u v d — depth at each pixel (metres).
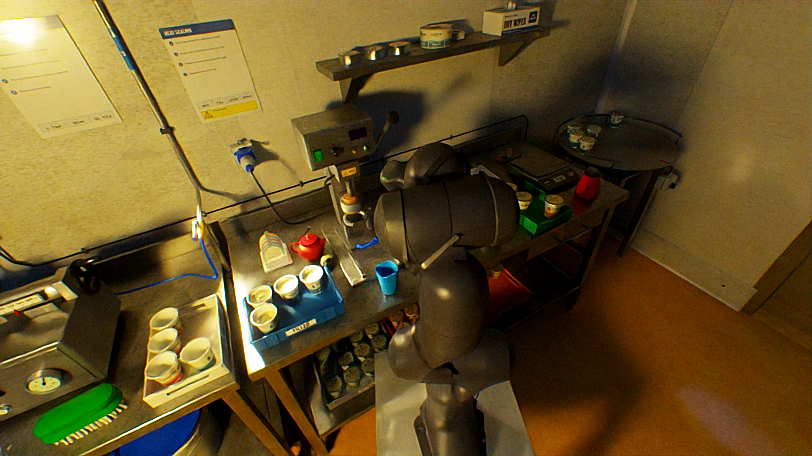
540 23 1.627
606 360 1.703
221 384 0.883
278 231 1.385
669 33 1.733
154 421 0.825
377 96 1.426
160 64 1.034
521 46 1.478
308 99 1.298
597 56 1.939
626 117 1.936
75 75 0.955
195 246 1.321
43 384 0.802
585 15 1.735
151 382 0.873
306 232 1.362
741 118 1.597
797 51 1.373
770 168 1.567
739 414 1.471
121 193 1.166
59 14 0.883
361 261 1.189
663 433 1.436
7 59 0.878
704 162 1.790
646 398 1.549
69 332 0.828
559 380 1.642
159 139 1.135
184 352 0.882
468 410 0.751
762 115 1.529
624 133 1.861
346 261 1.195
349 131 1.033
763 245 1.689
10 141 0.966
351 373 1.413
